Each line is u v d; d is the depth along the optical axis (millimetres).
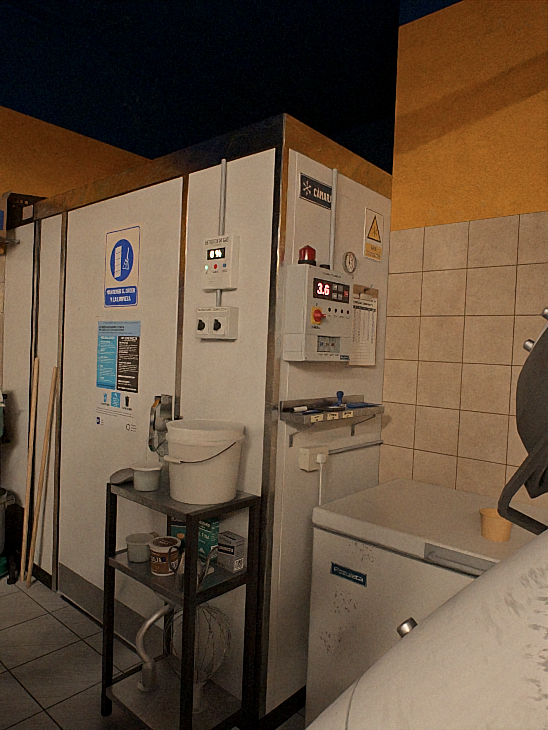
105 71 3833
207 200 2031
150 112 4152
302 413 1796
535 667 91
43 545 2970
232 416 1930
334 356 1905
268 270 1813
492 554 1396
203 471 1685
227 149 1952
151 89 4147
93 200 2607
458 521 1669
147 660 1932
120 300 2429
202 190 2051
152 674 1924
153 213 2262
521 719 88
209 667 2010
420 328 2261
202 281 1987
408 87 2307
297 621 1977
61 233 2816
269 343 1804
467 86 2129
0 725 1844
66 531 2777
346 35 3487
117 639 2433
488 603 111
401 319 2322
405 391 2307
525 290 1974
